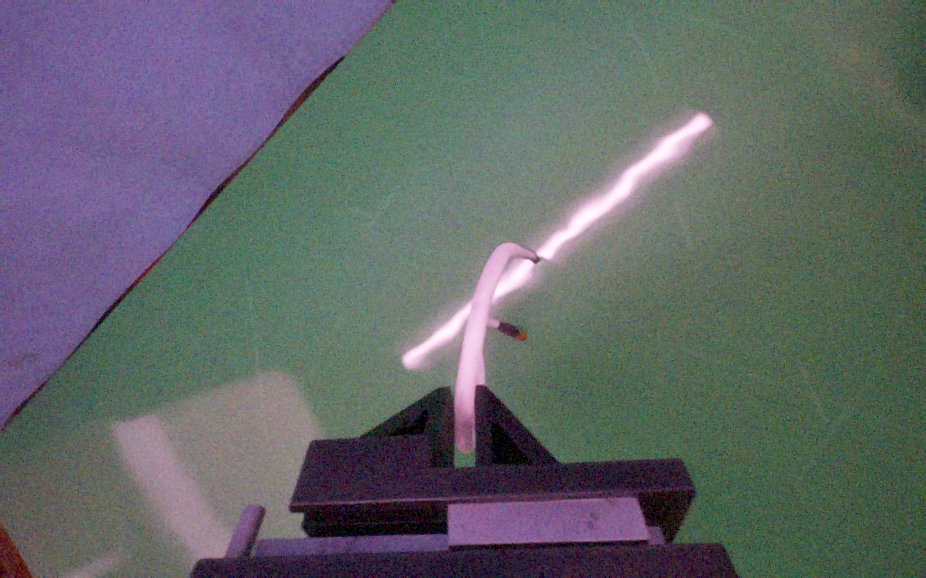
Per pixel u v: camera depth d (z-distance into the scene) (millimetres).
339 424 493
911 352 354
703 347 393
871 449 364
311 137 482
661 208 395
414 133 451
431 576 78
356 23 441
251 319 515
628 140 399
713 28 377
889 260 354
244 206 509
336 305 485
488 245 438
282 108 480
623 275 407
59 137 345
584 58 405
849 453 368
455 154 441
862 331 361
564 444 429
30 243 403
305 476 96
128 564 588
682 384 399
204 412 541
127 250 497
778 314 376
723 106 378
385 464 97
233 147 474
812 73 360
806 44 360
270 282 506
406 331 466
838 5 353
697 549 77
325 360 493
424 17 442
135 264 530
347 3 414
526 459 122
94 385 586
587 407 422
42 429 616
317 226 486
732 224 381
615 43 398
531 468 92
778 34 365
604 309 413
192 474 551
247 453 527
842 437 369
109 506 591
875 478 365
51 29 280
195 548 556
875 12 347
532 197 424
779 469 382
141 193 446
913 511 359
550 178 419
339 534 101
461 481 91
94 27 296
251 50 396
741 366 386
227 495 539
